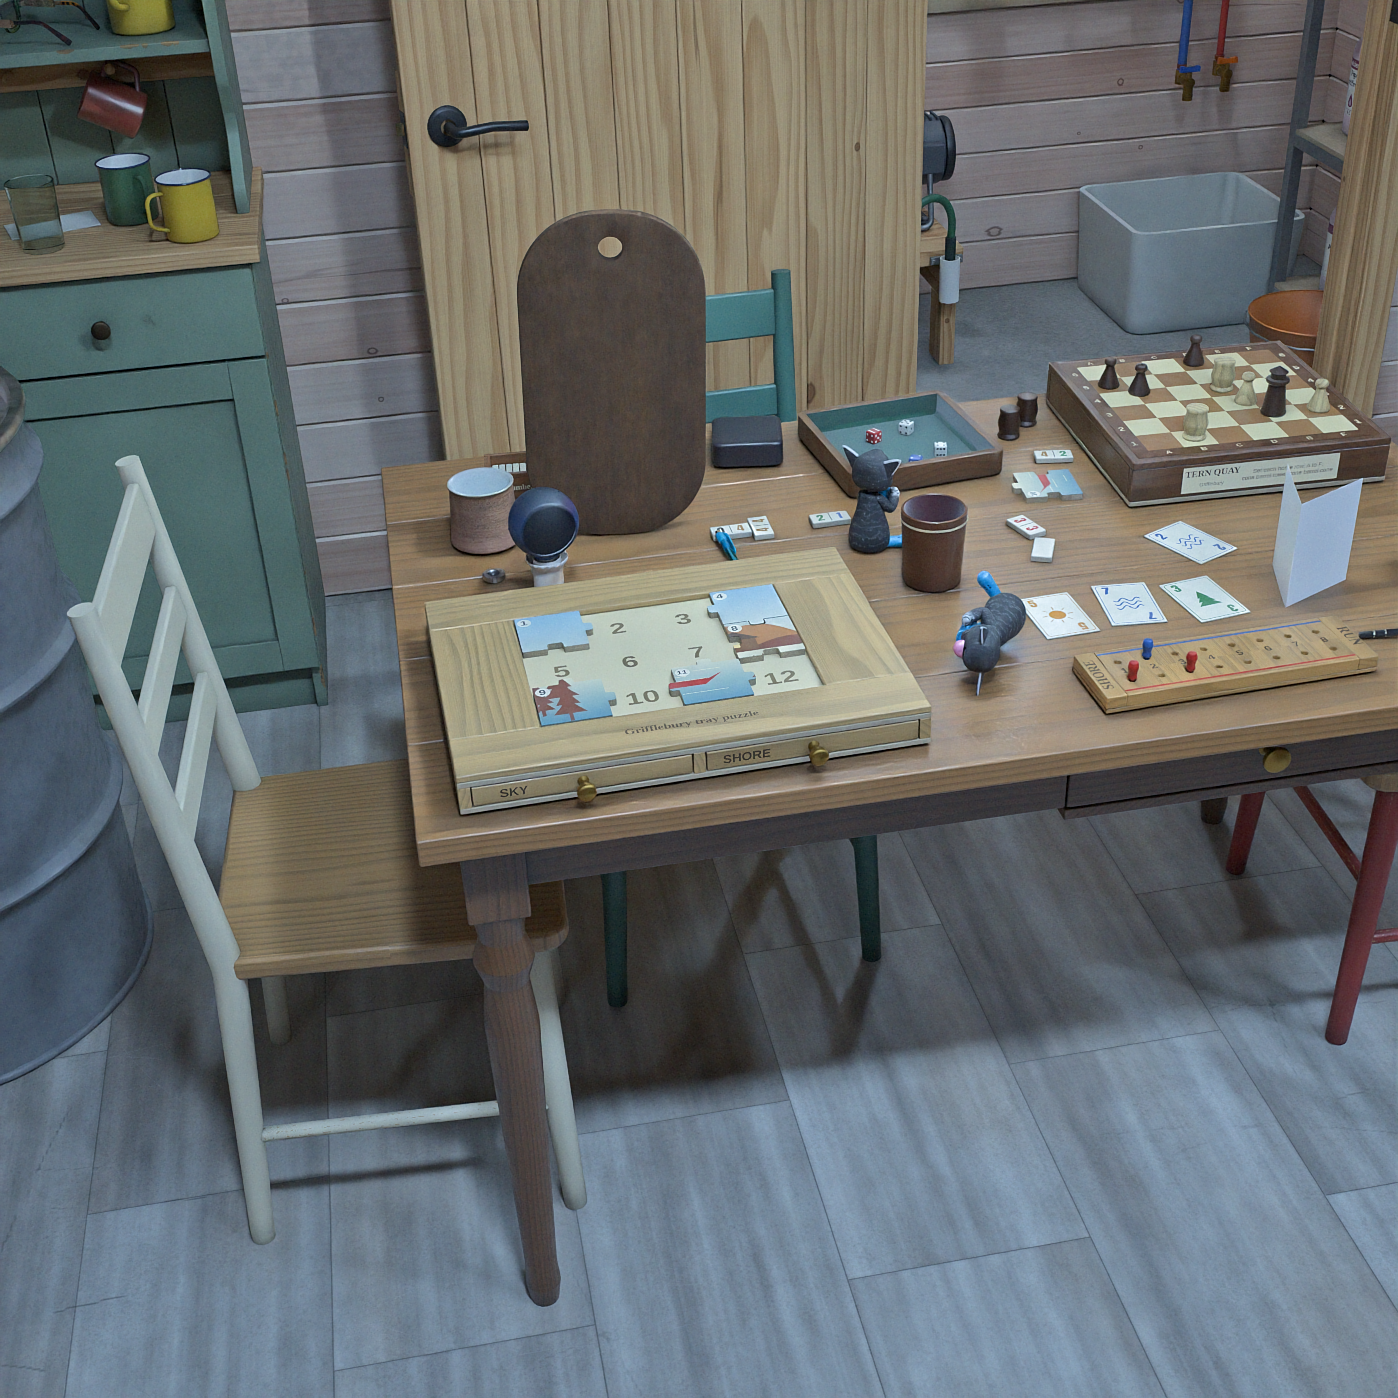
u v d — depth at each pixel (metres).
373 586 3.660
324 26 3.094
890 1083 2.452
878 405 2.452
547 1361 2.098
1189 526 2.186
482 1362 2.100
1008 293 4.956
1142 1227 2.229
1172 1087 2.426
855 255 3.365
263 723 3.271
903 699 1.802
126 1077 2.518
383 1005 2.623
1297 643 1.912
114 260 2.793
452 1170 2.351
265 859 2.189
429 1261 2.227
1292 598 2.019
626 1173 2.335
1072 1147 2.343
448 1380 2.081
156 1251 2.257
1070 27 4.661
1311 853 2.837
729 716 1.788
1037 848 2.875
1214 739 1.825
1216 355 2.472
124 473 2.078
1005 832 2.913
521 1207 2.069
